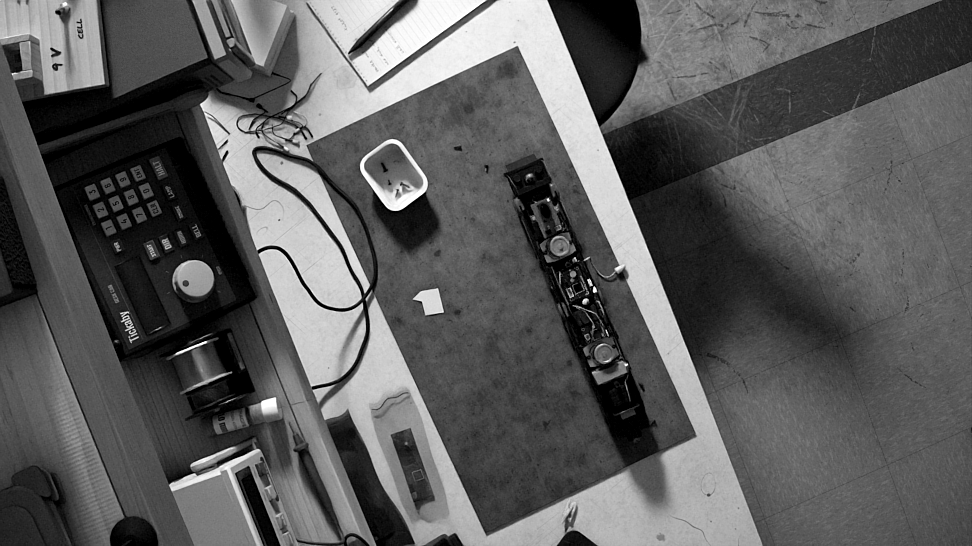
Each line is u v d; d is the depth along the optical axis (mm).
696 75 2541
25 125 832
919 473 2554
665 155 2542
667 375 1632
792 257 2546
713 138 2542
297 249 1630
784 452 2551
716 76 2541
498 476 1632
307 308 1631
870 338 2550
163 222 1174
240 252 1233
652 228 2543
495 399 1631
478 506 1632
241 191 1628
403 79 1628
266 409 1211
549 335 1630
